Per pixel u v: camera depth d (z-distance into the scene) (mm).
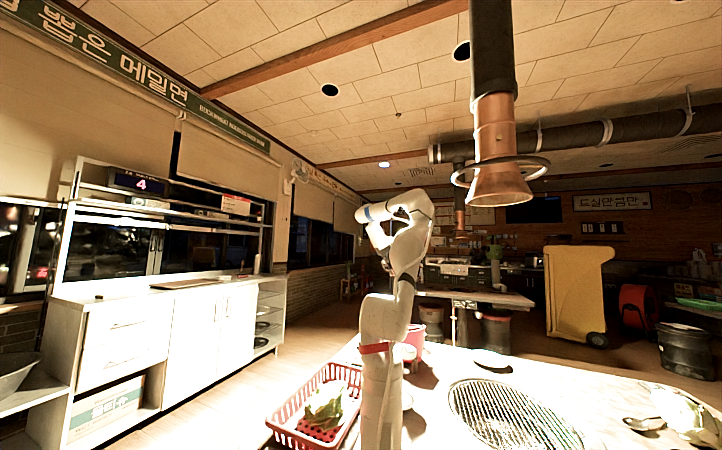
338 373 776
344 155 3576
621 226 4674
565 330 2962
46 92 1309
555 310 3030
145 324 1305
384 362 448
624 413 619
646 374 2160
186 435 1324
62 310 1182
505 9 683
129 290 1432
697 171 3818
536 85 1974
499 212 5575
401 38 1572
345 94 2159
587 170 3916
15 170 1209
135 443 1261
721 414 626
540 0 1311
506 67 659
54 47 1316
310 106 2358
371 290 6147
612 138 2137
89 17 1472
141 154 1712
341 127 2751
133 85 1700
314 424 529
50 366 1160
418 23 1393
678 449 484
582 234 4911
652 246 4473
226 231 2262
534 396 683
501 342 2441
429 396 668
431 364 856
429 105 2287
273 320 2454
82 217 1370
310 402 557
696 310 1901
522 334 3132
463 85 1999
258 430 527
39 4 1304
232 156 2442
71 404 1059
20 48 1232
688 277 3917
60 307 1196
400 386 451
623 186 4688
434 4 1299
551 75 1859
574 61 1718
